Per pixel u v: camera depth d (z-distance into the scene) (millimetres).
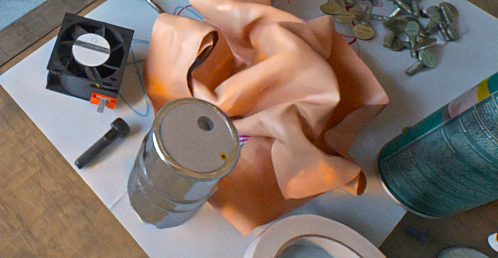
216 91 456
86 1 541
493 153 359
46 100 478
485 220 448
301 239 408
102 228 421
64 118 469
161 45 475
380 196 451
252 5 473
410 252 430
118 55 483
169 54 466
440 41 542
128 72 499
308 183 408
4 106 472
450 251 427
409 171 422
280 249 398
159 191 341
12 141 455
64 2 539
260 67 433
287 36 437
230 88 439
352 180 420
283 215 436
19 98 477
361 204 446
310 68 422
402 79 515
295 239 402
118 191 437
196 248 418
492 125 352
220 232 425
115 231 420
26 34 514
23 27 519
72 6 537
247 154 456
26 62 498
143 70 487
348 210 443
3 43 507
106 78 448
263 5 471
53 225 420
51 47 509
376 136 480
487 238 441
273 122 415
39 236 415
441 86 513
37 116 469
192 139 321
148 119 474
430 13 539
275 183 444
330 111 416
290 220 409
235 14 475
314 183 407
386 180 447
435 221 444
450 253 426
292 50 427
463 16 561
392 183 442
